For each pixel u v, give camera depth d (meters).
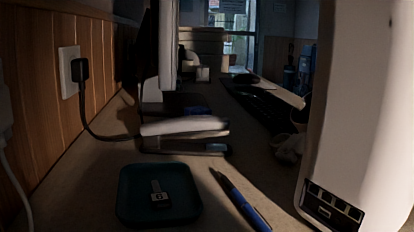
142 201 0.268
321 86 0.204
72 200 0.263
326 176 0.205
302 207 0.235
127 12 1.010
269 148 0.423
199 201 0.256
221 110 0.634
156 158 0.379
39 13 0.289
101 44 0.615
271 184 0.315
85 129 0.480
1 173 0.211
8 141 0.229
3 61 0.218
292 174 0.338
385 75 0.150
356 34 0.166
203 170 0.349
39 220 0.221
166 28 0.360
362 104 0.169
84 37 0.482
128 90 0.833
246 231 0.232
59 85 0.371
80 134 0.469
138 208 0.256
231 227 0.238
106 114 0.577
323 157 0.207
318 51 0.207
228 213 0.260
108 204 0.264
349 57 0.175
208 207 0.270
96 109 0.583
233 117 0.583
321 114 0.206
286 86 4.558
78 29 0.444
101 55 0.620
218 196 0.290
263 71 4.726
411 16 0.127
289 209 0.264
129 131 0.480
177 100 0.675
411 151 0.146
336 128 0.193
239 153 0.403
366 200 0.170
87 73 0.410
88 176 0.316
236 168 0.356
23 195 0.207
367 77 0.163
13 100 0.241
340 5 0.173
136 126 0.508
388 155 0.155
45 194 0.266
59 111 0.373
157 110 0.582
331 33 0.186
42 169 0.306
